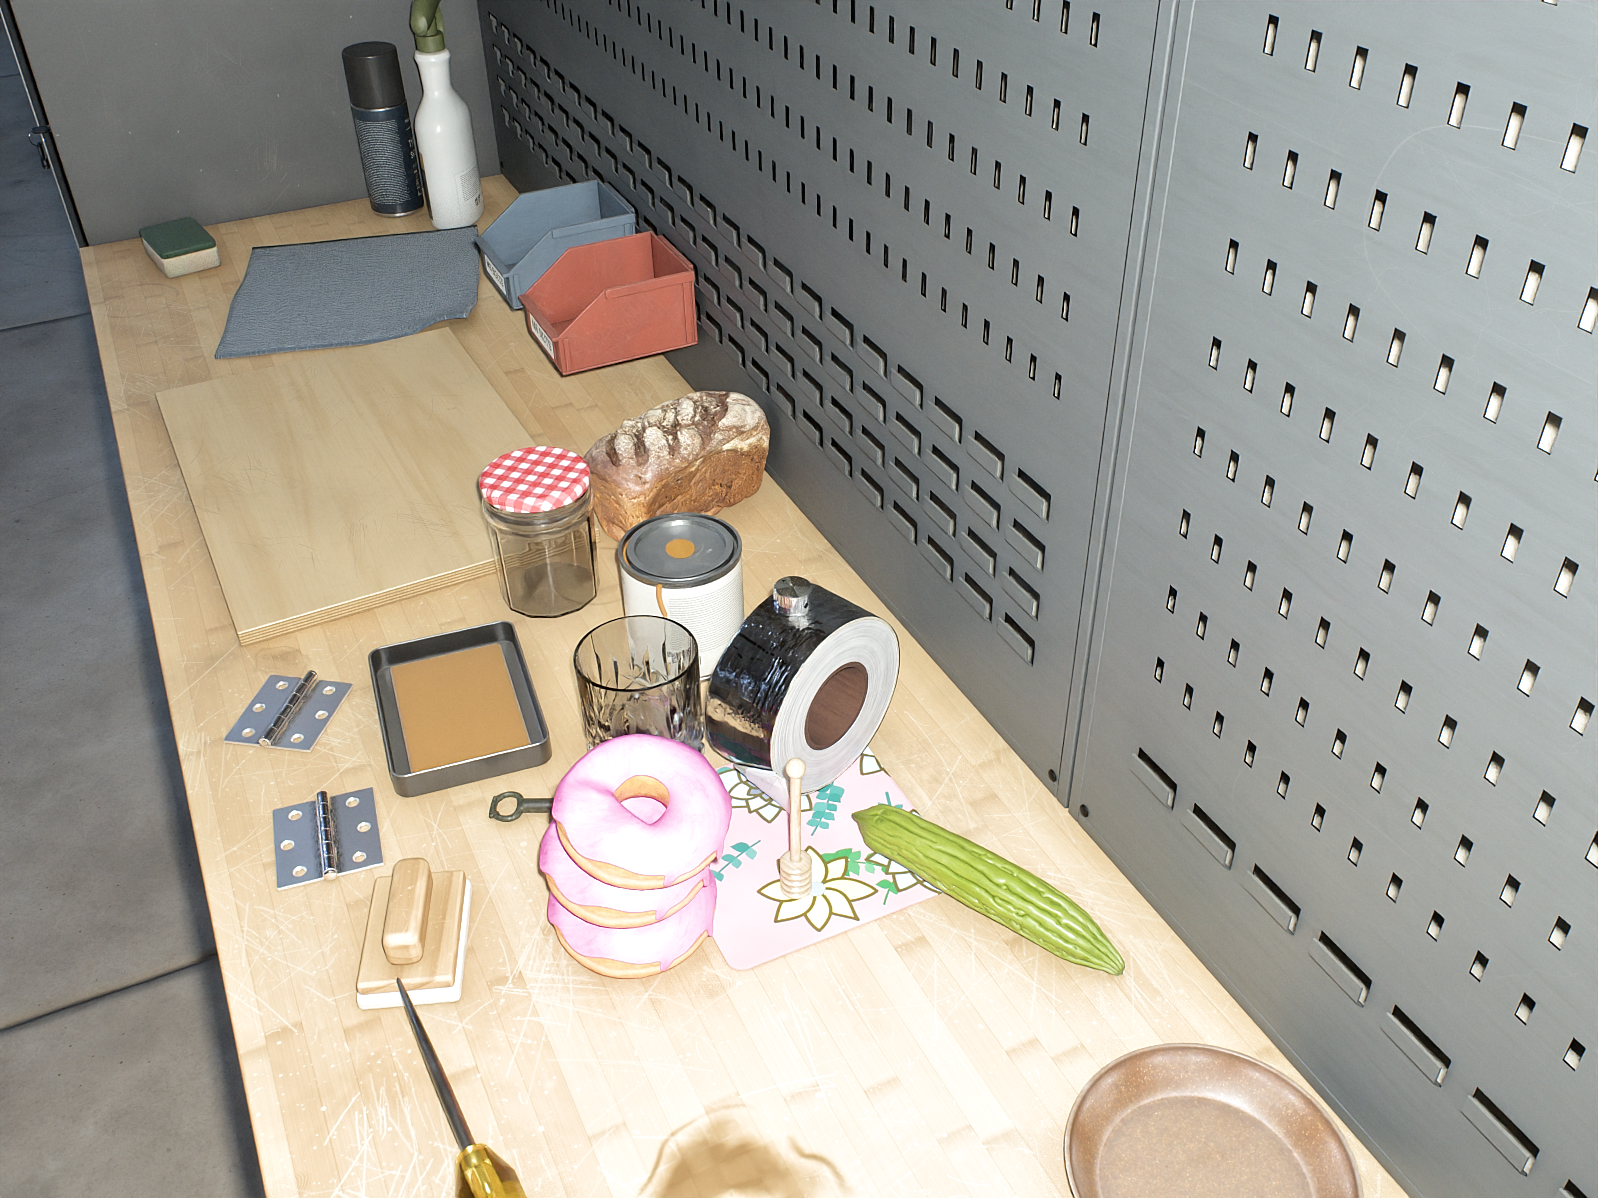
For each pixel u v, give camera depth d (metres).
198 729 1.050
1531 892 0.610
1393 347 0.703
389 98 1.741
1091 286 0.780
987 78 0.817
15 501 3.068
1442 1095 0.698
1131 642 0.840
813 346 1.129
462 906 0.889
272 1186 0.759
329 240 1.770
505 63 1.744
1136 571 0.815
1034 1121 0.783
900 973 0.864
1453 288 0.562
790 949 0.878
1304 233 0.626
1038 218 0.809
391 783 1.002
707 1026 0.836
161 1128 1.857
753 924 0.894
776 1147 0.773
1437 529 0.603
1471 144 0.537
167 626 1.149
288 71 1.761
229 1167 1.811
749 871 0.929
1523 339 0.539
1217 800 0.804
